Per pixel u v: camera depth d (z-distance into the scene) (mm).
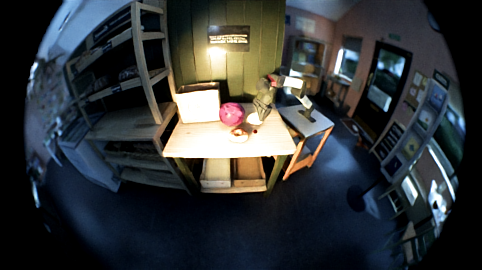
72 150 409
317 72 3062
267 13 606
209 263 636
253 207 1096
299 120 1000
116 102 856
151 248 612
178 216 953
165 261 554
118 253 387
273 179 901
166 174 964
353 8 1297
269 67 871
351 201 985
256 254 727
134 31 329
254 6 571
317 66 2819
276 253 722
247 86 963
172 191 1160
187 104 729
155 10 397
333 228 813
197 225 914
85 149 553
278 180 1337
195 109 761
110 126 677
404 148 442
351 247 574
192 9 542
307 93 3357
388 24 652
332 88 3141
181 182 961
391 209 675
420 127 273
